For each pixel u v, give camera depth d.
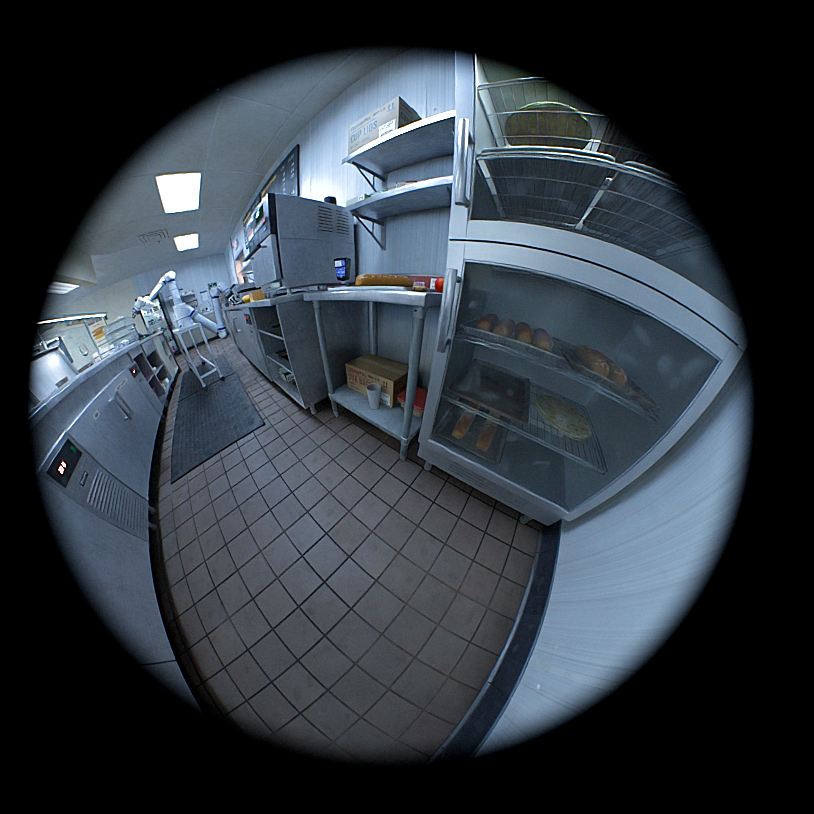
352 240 0.944
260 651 0.231
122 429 0.445
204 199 0.883
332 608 0.433
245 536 0.598
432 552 0.634
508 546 0.614
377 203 0.605
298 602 0.428
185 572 0.356
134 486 0.391
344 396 1.187
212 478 0.802
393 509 0.806
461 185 0.191
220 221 1.608
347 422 1.297
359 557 0.613
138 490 0.408
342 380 1.395
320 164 0.694
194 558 0.427
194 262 2.694
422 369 1.274
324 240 0.811
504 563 0.557
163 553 0.366
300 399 1.247
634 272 0.115
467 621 0.387
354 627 0.382
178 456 0.853
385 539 0.684
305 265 0.818
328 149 0.580
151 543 0.365
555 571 0.392
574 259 0.185
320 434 1.189
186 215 0.967
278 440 1.118
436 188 0.437
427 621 0.404
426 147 0.362
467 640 0.327
